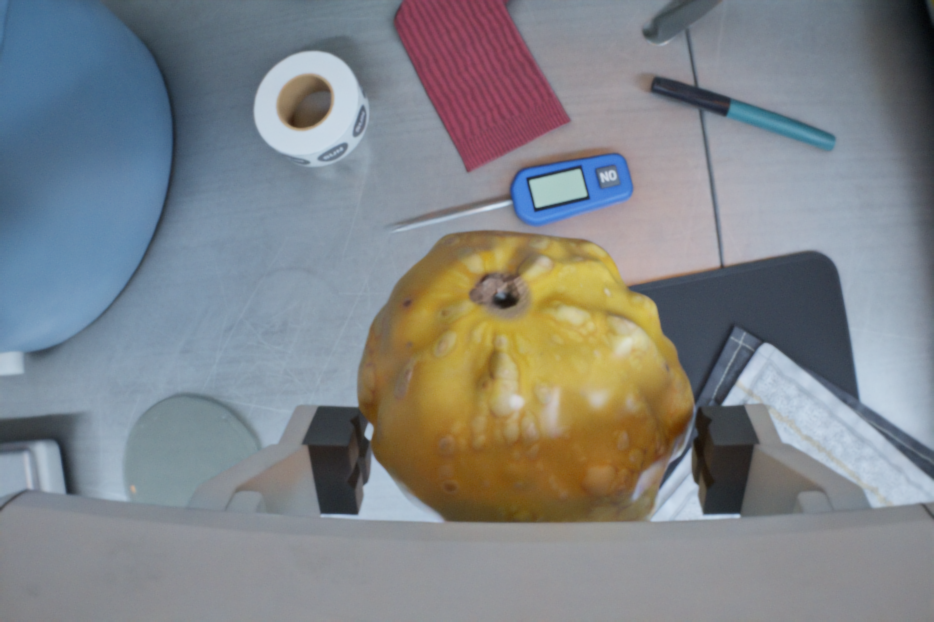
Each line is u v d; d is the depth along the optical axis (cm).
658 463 14.5
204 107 54.3
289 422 15.3
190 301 53.6
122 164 46.3
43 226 39.8
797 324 48.4
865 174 48.6
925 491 46.1
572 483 13.3
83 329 54.6
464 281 13.7
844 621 8.6
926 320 47.6
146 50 53.4
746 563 9.8
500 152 51.2
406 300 13.9
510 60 51.4
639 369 13.8
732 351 48.5
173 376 53.5
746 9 50.1
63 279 45.1
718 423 14.6
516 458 12.8
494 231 15.2
